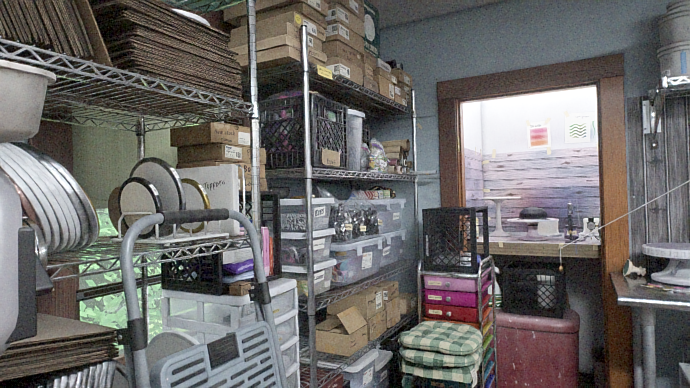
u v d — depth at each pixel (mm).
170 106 1252
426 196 2780
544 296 2773
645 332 1768
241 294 1356
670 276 1975
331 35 1854
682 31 1864
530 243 2638
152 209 1027
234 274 1418
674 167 2158
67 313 1295
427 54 2771
